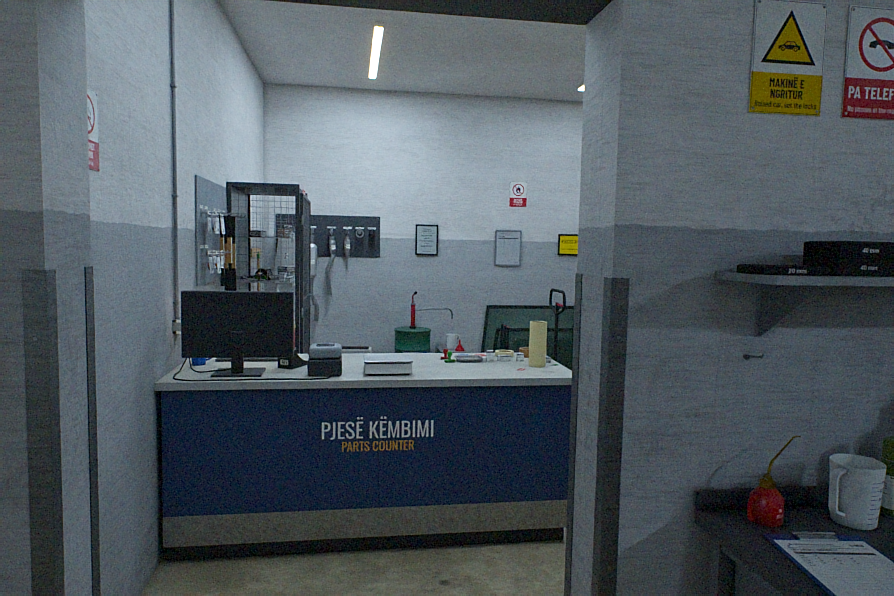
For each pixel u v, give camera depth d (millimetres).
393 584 2935
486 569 3088
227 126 4681
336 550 3231
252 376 3134
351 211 6816
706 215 1604
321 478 3148
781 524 1565
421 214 6933
